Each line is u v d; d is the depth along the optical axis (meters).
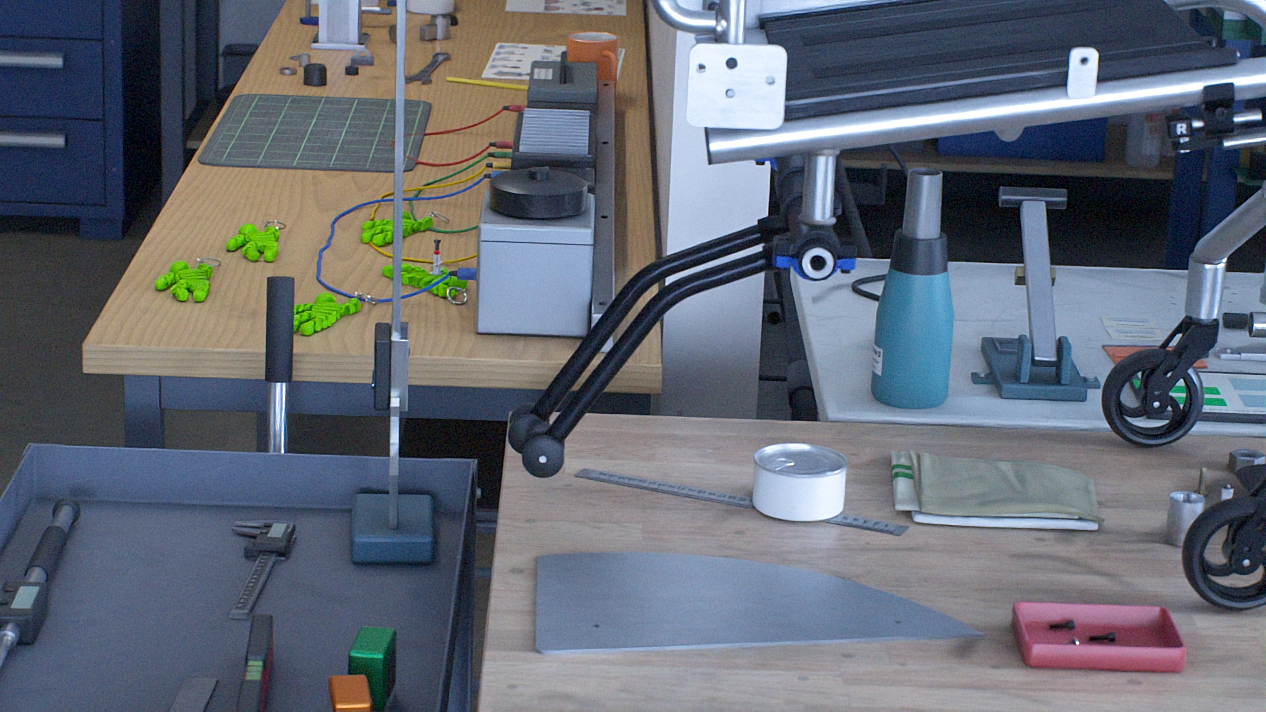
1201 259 2.753
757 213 3.455
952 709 2.210
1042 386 2.946
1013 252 6.931
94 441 5.374
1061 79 2.303
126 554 2.728
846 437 2.815
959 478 2.675
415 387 3.189
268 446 3.073
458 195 3.820
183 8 6.602
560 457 2.533
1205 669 2.303
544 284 3.206
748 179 3.443
